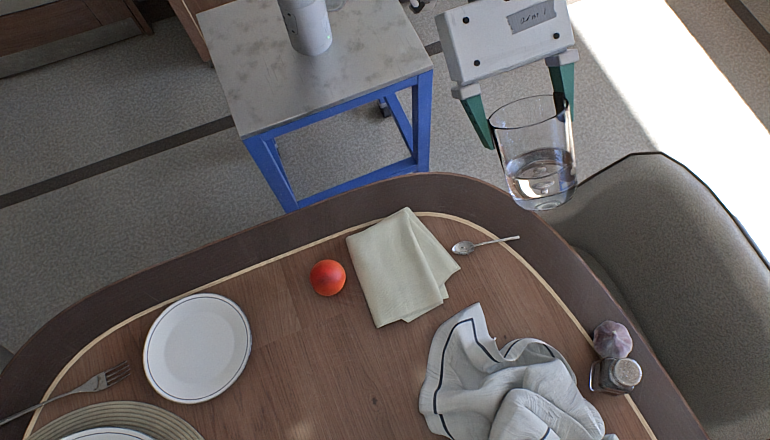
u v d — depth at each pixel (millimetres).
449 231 912
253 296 879
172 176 1812
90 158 1848
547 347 819
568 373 774
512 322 850
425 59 1173
